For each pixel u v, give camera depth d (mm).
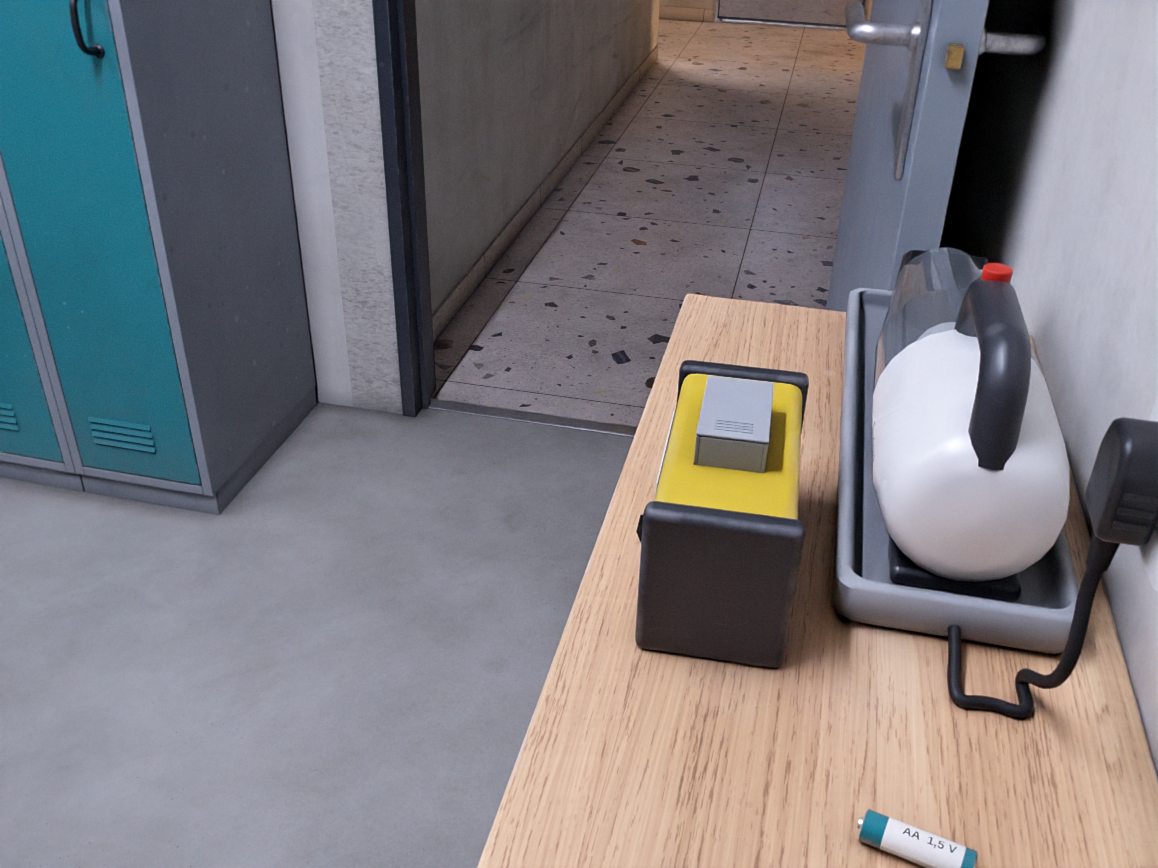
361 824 1431
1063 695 536
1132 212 662
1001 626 553
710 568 520
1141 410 596
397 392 2327
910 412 570
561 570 1903
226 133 1851
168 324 1801
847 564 576
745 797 479
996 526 539
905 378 607
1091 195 767
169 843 1396
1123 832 464
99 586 1836
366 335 2268
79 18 1545
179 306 1787
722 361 839
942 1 882
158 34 1619
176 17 1657
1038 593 583
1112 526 419
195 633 1742
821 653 560
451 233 2682
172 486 1996
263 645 1722
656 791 481
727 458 546
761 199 3612
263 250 2040
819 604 593
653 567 527
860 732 513
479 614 1798
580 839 458
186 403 1882
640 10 4800
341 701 1622
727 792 481
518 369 2541
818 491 688
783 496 529
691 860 450
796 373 632
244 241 1966
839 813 472
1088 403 704
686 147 4107
